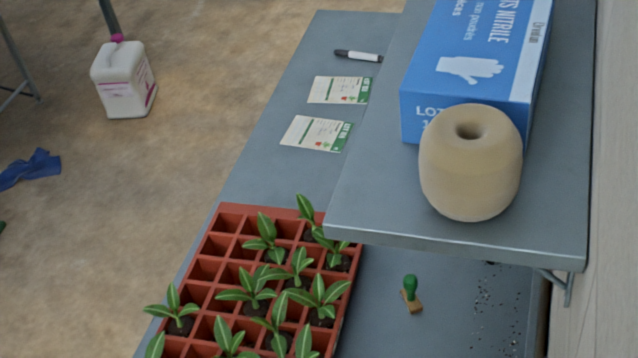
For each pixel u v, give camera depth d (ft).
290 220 4.568
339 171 5.122
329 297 3.964
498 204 2.072
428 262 4.431
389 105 2.607
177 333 4.054
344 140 5.350
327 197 4.947
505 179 2.016
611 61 2.033
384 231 2.171
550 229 2.098
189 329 4.066
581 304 2.099
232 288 4.216
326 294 3.974
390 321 4.152
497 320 4.071
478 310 4.135
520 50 2.368
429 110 2.314
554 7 2.943
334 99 5.727
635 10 1.595
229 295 3.969
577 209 2.141
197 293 4.322
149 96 10.642
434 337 4.040
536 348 5.565
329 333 3.915
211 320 4.124
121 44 10.304
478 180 1.990
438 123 2.068
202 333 4.093
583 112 2.453
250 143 5.466
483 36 2.451
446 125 2.062
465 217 2.104
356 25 6.494
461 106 2.111
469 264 4.382
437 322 4.109
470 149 1.972
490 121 2.053
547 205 2.167
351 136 5.384
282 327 3.991
